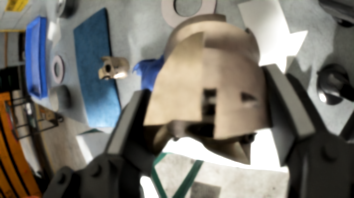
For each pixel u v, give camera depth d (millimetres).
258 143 250
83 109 446
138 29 313
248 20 224
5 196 1900
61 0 386
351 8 88
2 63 1217
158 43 299
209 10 242
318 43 181
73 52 428
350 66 157
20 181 2429
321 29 173
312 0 169
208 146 74
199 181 1361
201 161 881
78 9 393
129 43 328
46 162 3542
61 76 472
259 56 68
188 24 64
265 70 55
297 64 203
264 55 224
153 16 294
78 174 51
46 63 537
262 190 1111
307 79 199
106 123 388
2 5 597
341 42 159
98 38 356
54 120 2210
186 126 58
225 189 1261
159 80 66
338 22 152
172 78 65
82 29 378
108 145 60
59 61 466
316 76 191
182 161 1399
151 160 66
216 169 1268
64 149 2541
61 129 2414
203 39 62
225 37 57
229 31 59
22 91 3576
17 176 2385
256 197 1142
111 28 344
